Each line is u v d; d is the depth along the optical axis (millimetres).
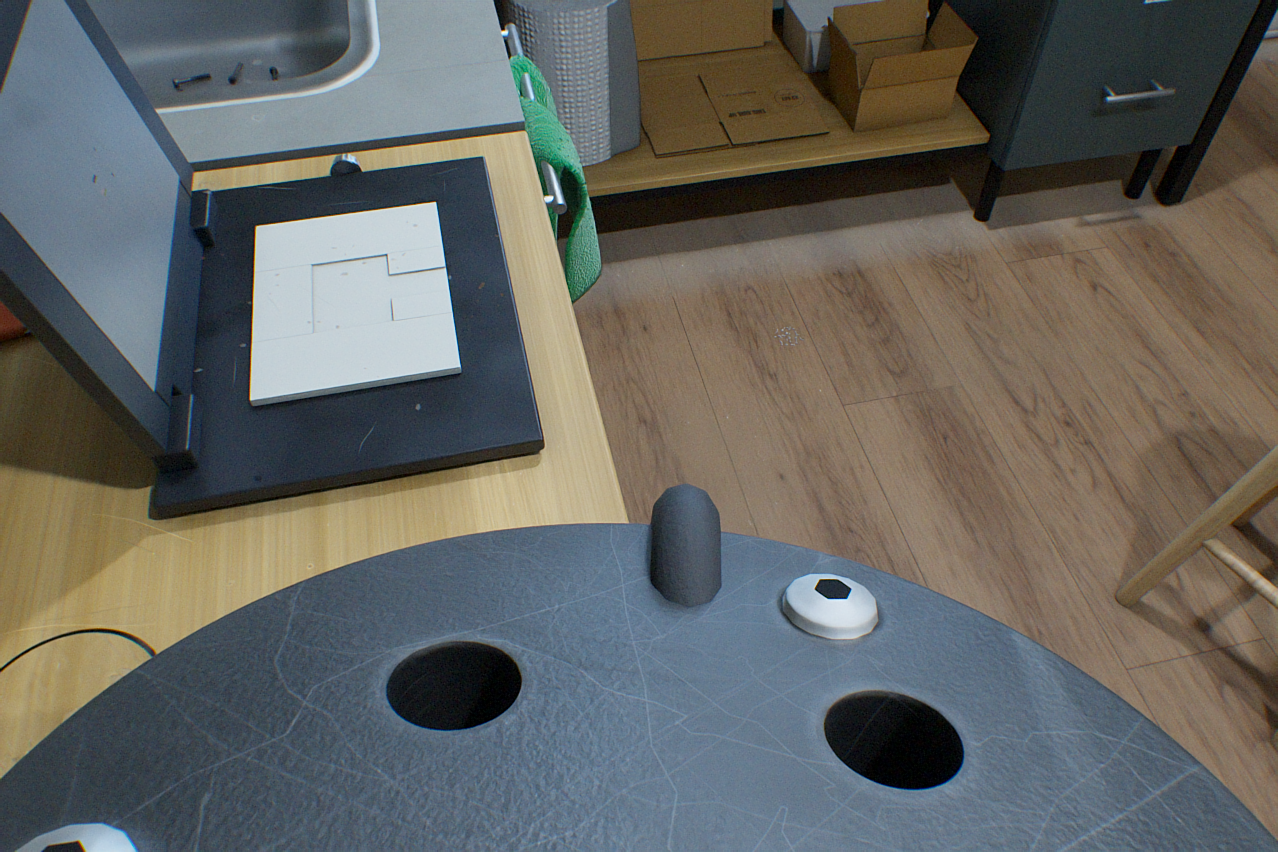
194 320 583
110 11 1103
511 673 55
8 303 414
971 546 1582
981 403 1774
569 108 1787
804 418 1749
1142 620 1500
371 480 536
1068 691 55
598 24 1686
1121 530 1603
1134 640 1479
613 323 1897
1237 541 1592
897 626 59
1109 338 1881
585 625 58
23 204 432
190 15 1124
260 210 660
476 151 727
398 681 54
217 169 725
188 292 586
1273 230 2089
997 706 53
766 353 1849
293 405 551
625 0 1707
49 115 477
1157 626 1494
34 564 501
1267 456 1252
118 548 507
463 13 854
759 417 1750
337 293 602
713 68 2103
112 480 535
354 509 524
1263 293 1964
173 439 515
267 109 759
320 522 518
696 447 1706
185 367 553
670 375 1812
